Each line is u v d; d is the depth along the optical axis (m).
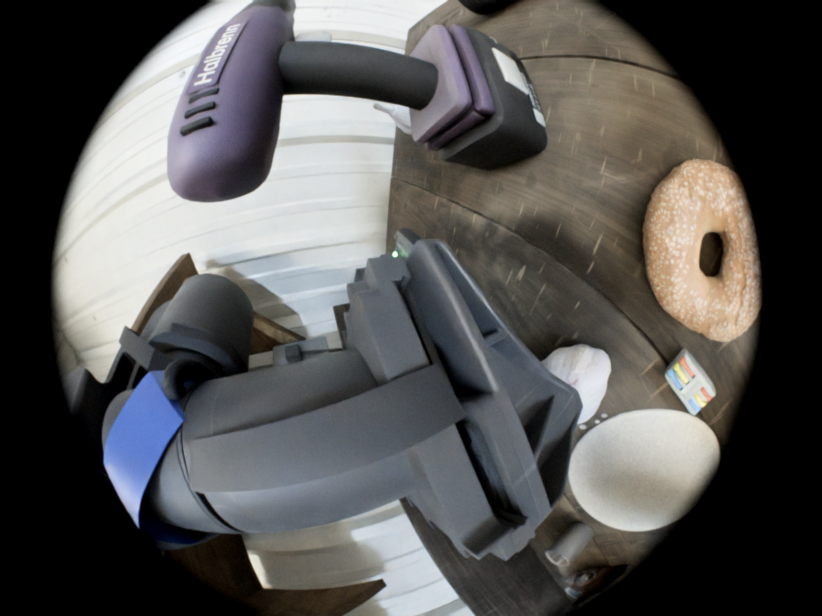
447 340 0.059
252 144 0.052
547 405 0.064
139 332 0.103
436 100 0.083
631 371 0.074
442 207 0.236
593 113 0.057
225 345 0.064
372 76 0.066
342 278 0.511
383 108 0.191
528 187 0.127
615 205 0.072
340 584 0.085
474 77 0.067
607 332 0.092
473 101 0.079
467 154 0.119
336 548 0.139
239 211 0.297
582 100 0.057
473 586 0.076
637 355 0.070
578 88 0.054
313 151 0.297
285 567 0.085
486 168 0.145
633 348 0.073
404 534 0.178
